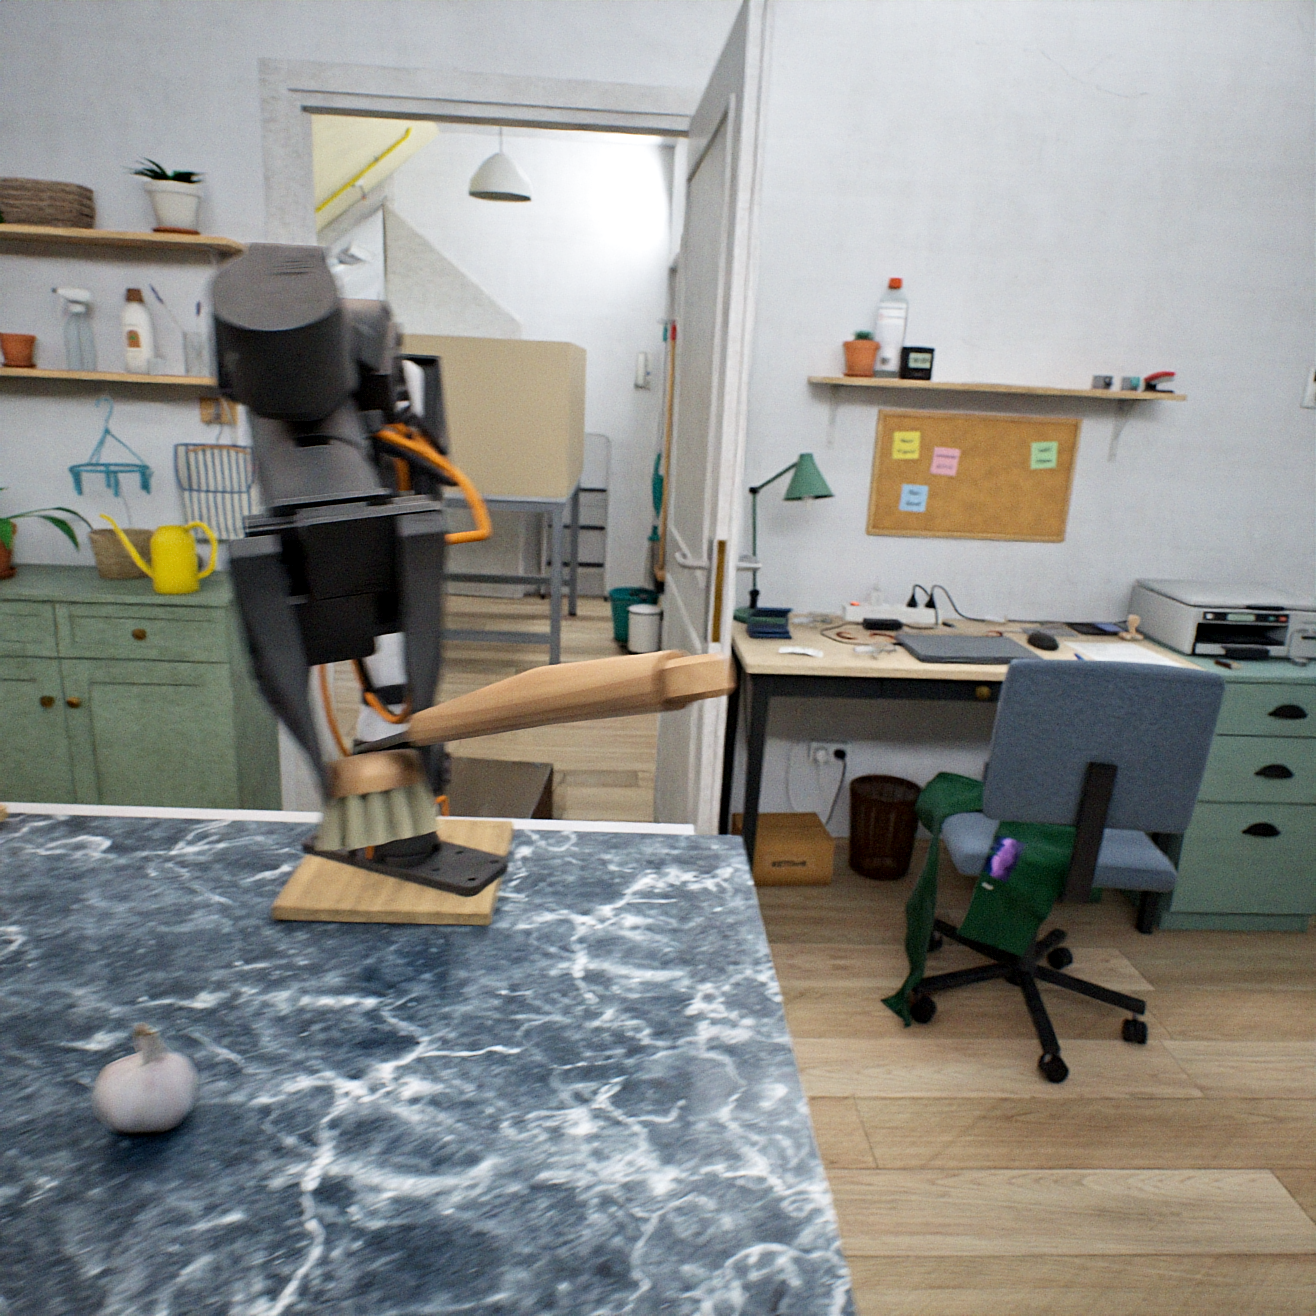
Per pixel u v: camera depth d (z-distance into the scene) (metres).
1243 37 2.678
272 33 2.556
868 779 3.074
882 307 2.753
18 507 2.834
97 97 2.574
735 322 1.781
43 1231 0.566
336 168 5.206
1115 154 2.739
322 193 5.393
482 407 4.369
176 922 0.880
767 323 2.809
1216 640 2.701
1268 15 2.667
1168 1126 2.020
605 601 6.427
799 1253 0.576
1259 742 2.611
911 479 2.936
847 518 2.968
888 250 2.774
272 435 0.487
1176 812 1.971
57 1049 0.713
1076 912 2.842
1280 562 3.075
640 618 5.162
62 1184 0.598
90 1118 0.651
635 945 0.879
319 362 0.451
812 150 2.696
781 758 3.161
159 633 2.597
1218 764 2.622
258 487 0.488
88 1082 0.683
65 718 2.636
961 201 2.750
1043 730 1.933
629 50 2.609
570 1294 0.543
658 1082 0.710
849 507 2.959
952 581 3.036
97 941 0.846
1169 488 2.995
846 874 2.997
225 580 2.779
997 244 2.785
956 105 2.685
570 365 4.375
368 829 0.465
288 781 3.095
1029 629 2.901
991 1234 1.739
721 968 0.851
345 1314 0.526
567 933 0.893
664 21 2.596
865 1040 2.239
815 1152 0.652
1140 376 2.902
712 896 0.969
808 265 2.773
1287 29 2.678
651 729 4.150
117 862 0.978
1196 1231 1.767
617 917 0.923
